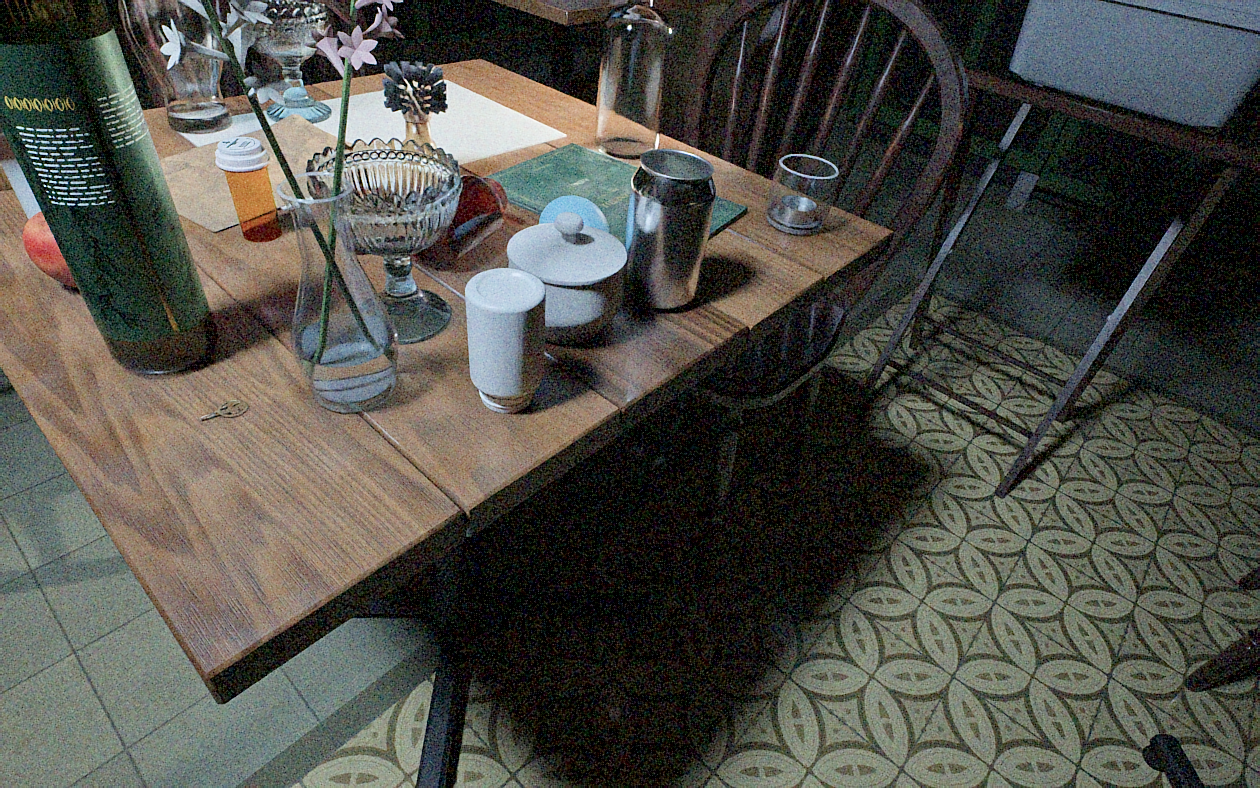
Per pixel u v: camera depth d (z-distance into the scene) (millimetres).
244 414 423
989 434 1669
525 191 695
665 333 539
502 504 411
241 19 281
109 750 941
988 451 1620
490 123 842
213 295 514
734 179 793
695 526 1352
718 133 1794
